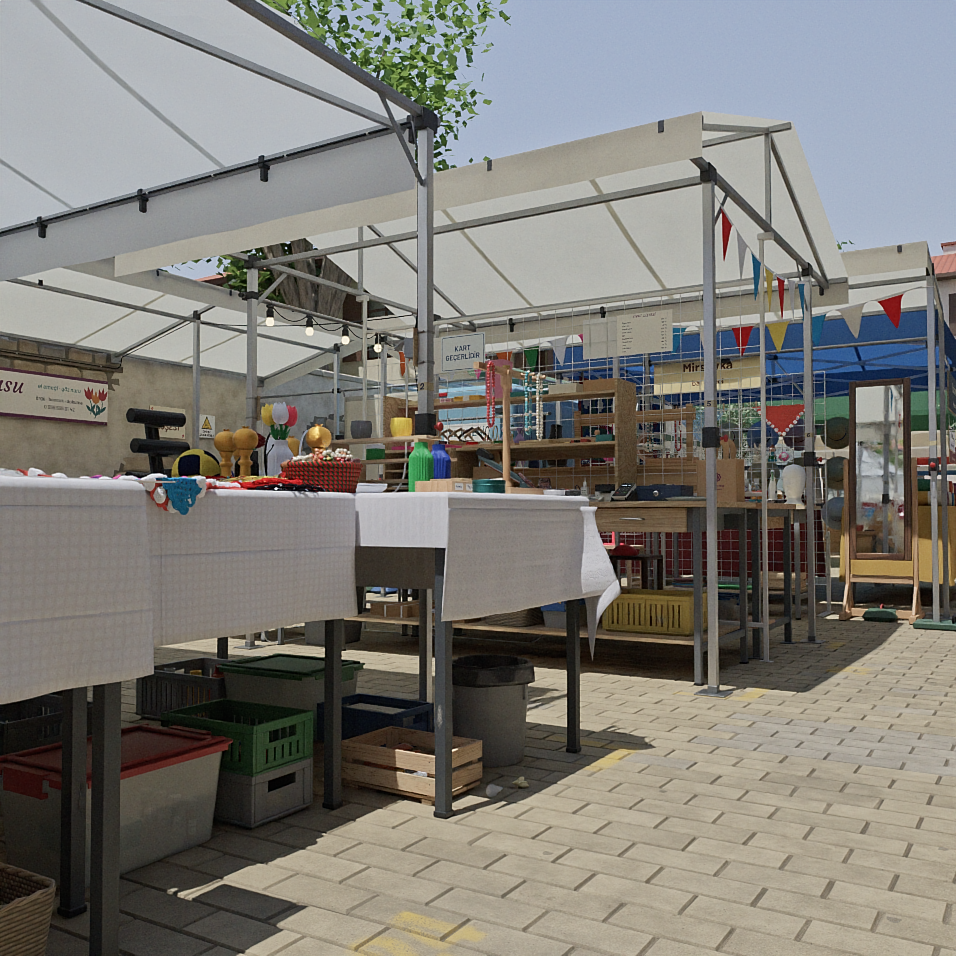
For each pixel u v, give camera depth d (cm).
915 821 212.8
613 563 558.1
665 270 581.2
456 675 260.3
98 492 136.3
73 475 778.1
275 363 927.1
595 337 494.4
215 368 901.9
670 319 471.7
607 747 280.8
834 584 925.5
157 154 379.2
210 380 905.5
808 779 246.6
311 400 1029.0
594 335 494.7
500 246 585.4
